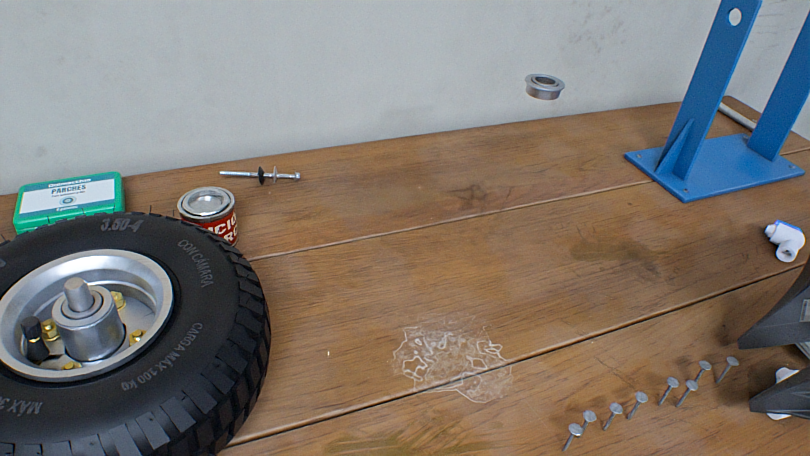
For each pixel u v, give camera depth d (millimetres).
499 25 749
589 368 484
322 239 601
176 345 347
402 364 476
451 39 735
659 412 450
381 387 456
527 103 850
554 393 461
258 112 695
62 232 423
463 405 447
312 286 544
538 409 447
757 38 962
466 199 680
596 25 810
